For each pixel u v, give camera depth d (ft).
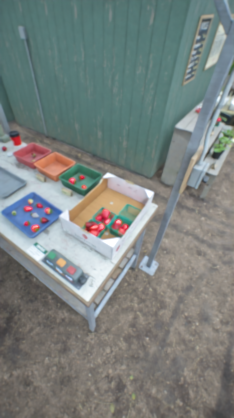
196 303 5.434
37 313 5.152
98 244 3.144
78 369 4.400
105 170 9.663
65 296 4.574
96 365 4.452
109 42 6.622
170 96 6.683
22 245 3.377
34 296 5.447
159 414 3.990
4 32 9.024
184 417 3.980
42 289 5.585
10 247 5.440
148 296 5.532
